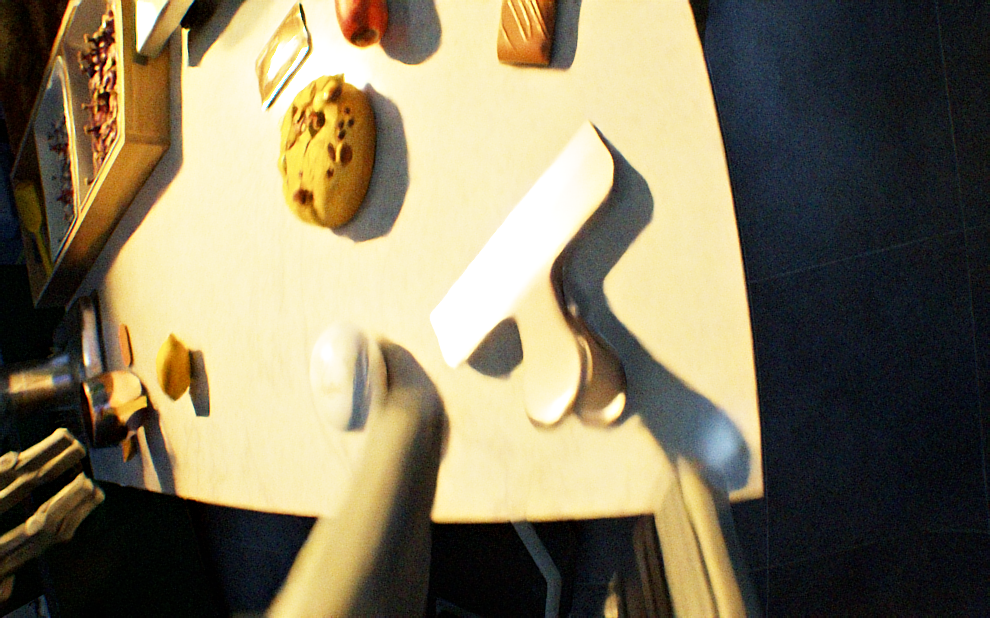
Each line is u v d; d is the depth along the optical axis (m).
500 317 0.250
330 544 0.052
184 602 1.875
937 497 0.722
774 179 0.852
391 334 0.309
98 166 0.485
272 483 0.397
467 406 0.288
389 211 0.299
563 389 0.189
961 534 0.706
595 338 0.242
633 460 0.245
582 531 1.137
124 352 0.561
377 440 0.067
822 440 0.853
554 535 0.977
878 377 0.778
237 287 0.389
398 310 0.304
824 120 0.780
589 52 0.230
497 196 0.264
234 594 2.060
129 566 1.633
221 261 0.399
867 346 0.786
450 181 0.276
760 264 0.887
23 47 0.550
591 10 0.227
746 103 0.858
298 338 0.354
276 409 0.379
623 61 0.223
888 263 0.745
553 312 0.216
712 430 0.224
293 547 1.708
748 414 0.215
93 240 0.552
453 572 1.013
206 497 0.474
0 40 0.553
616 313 0.241
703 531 0.065
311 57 0.319
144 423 0.558
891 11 0.671
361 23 0.254
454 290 0.280
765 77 0.830
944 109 0.650
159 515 1.851
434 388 0.298
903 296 0.733
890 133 0.707
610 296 0.241
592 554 1.131
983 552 0.693
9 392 0.526
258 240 0.367
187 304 0.443
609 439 0.250
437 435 0.073
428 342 0.296
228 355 0.408
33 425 1.362
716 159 0.209
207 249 0.410
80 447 0.364
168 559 1.846
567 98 0.239
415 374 0.304
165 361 0.406
